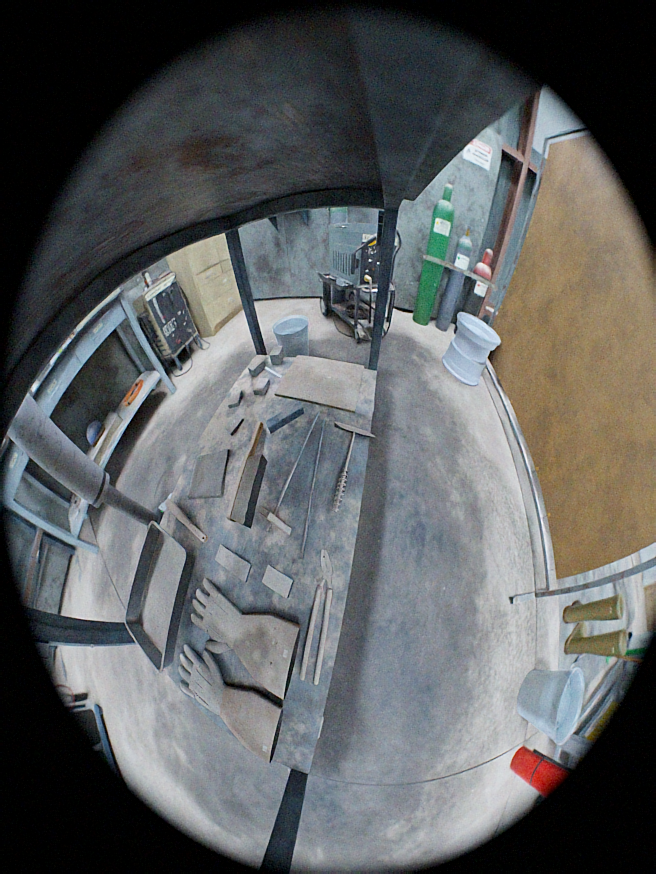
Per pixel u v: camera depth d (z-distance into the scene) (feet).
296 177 0.731
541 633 1.030
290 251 5.344
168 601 0.964
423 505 2.391
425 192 3.003
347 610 1.731
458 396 3.666
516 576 1.658
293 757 0.460
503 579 1.690
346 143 0.361
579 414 1.103
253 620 1.021
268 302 6.917
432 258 3.868
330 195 1.159
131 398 2.609
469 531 2.141
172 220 0.532
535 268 1.606
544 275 1.427
